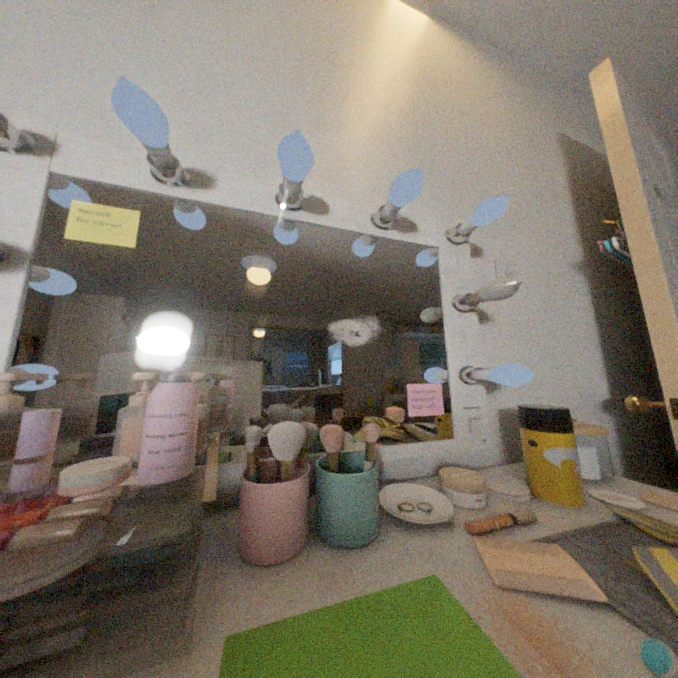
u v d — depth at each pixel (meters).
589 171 0.788
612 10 0.660
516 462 0.495
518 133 0.696
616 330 0.686
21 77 0.335
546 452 0.331
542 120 0.749
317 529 0.262
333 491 0.252
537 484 0.337
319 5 0.534
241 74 0.445
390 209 0.399
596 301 0.679
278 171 0.435
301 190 0.373
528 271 0.608
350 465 0.324
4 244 0.271
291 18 0.503
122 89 0.234
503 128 0.677
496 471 0.436
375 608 0.178
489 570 0.208
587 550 0.233
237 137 0.421
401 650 0.151
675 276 0.491
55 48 0.355
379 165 0.512
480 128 0.643
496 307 0.551
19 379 0.224
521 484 0.358
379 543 0.249
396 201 0.375
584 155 0.795
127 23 0.394
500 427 0.497
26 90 0.335
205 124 0.407
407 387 0.408
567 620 0.169
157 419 0.179
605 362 0.645
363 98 0.530
